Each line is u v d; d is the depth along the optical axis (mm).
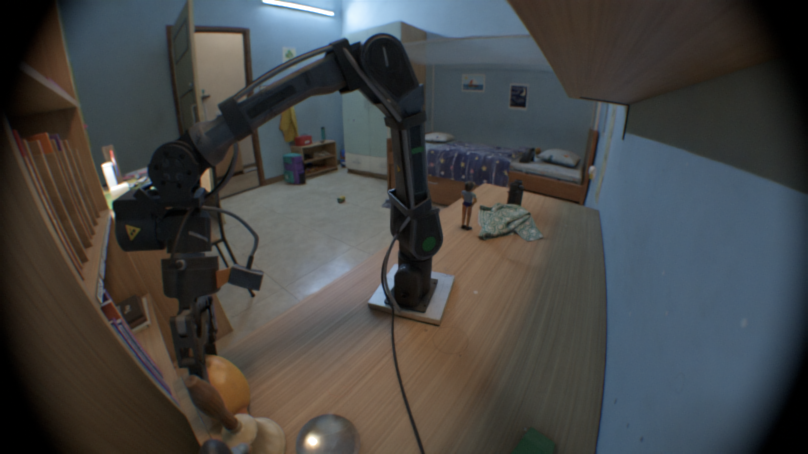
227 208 2596
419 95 333
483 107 2835
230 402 245
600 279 543
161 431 293
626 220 493
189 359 212
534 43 2220
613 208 673
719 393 96
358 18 3264
